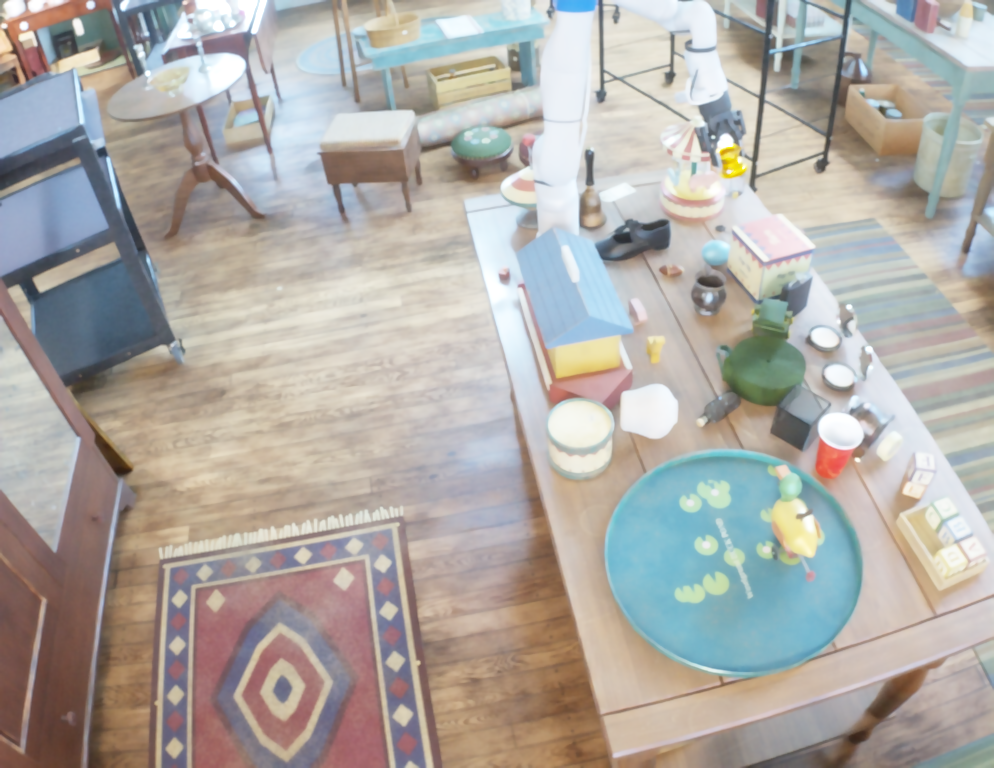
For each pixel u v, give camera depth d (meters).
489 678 1.909
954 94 2.736
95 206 2.503
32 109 2.296
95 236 2.347
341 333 2.911
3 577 1.526
